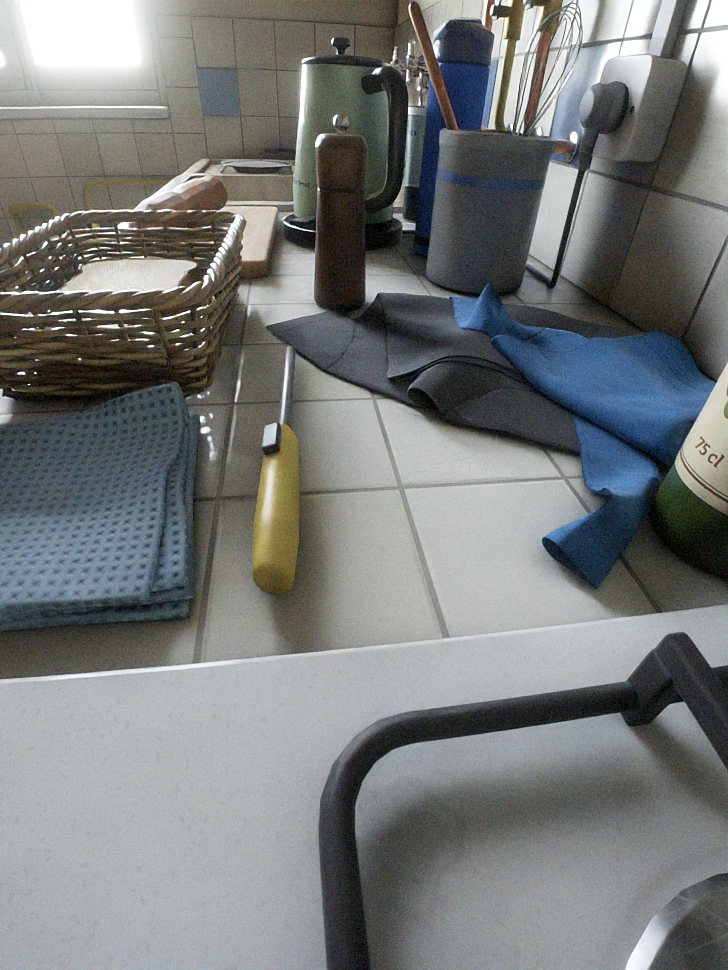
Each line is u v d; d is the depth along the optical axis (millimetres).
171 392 274
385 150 621
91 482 244
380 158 618
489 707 148
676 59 392
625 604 211
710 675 130
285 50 1351
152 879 122
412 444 300
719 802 141
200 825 133
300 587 211
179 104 1398
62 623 189
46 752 145
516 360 356
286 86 1408
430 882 125
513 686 170
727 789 144
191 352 304
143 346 296
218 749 149
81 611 190
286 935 115
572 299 539
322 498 257
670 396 328
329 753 150
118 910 117
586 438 302
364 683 169
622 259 487
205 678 167
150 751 147
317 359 378
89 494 237
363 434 306
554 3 457
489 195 463
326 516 247
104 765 143
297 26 1319
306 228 666
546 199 622
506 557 230
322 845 120
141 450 261
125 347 291
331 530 239
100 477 247
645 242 452
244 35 1316
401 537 237
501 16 537
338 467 279
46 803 134
